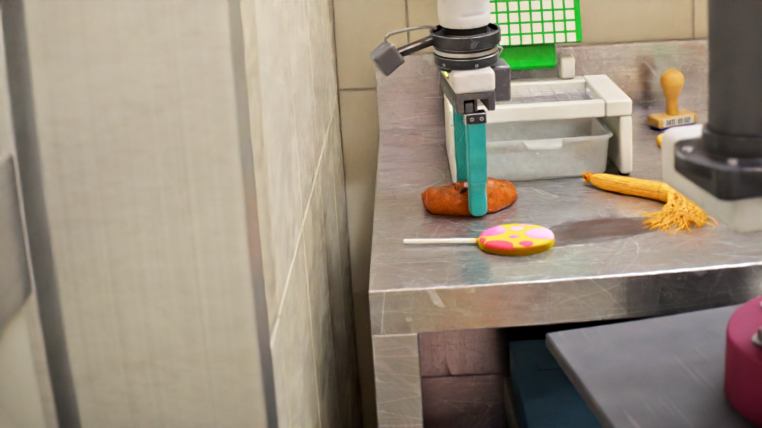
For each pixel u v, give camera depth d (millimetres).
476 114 1062
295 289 863
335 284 1276
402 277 948
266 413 603
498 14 1313
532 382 1324
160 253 585
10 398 545
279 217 786
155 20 564
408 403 939
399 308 923
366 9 1522
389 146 1416
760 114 588
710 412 690
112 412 602
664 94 1422
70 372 628
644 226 1038
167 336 593
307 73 1076
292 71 936
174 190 579
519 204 1138
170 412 601
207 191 579
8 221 551
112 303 590
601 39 1528
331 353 1155
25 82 592
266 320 632
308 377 911
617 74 1499
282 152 829
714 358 771
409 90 1503
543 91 1305
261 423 602
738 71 589
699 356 777
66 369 621
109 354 596
